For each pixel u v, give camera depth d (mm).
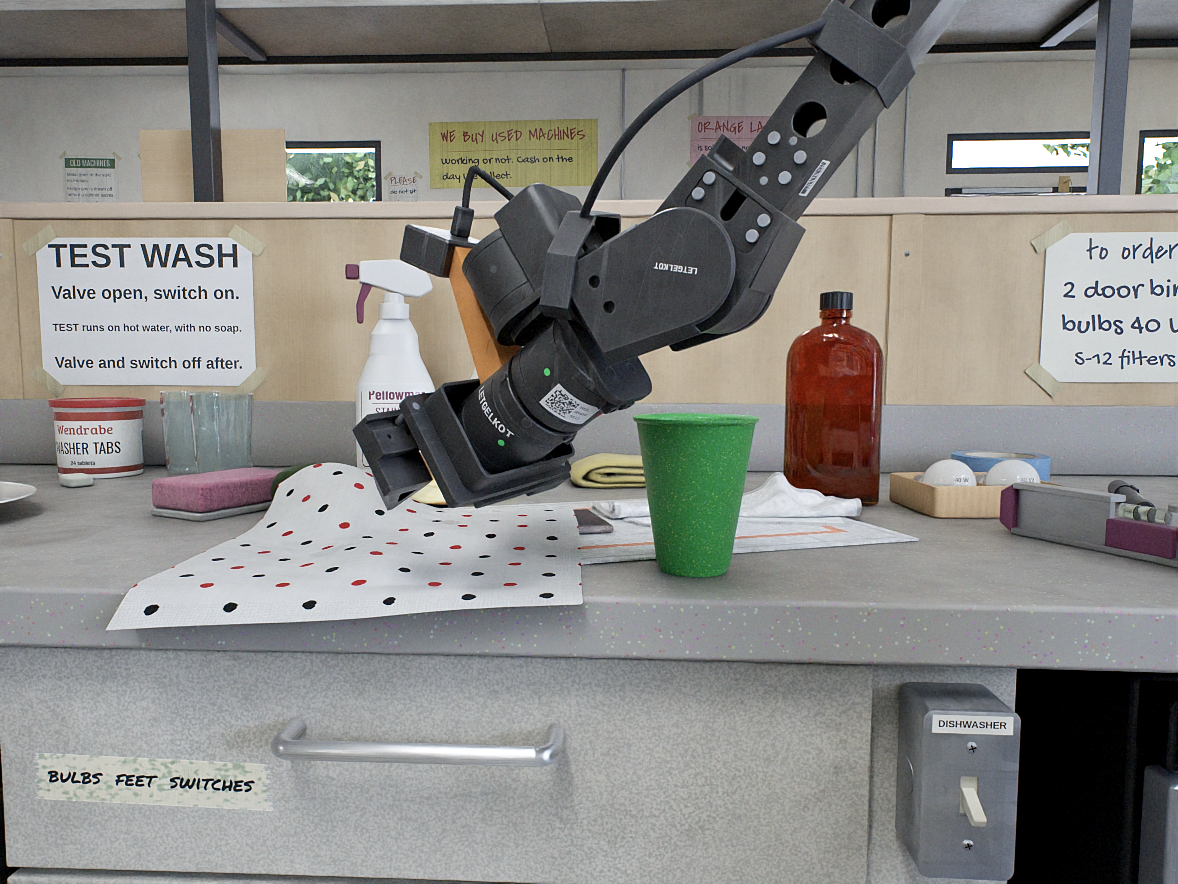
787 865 548
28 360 1187
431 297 1147
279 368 1168
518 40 1337
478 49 1376
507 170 5273
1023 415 1095
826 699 536
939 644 503
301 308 1159
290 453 1154
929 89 5096
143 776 567
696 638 511
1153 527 609
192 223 1156
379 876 564
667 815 549
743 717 540
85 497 890
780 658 509
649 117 380
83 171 5426
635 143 5219
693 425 533
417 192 5320
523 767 552
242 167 1246
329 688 554
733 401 1137
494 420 478
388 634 522
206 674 558
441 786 556
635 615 512
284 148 1240
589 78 5200
